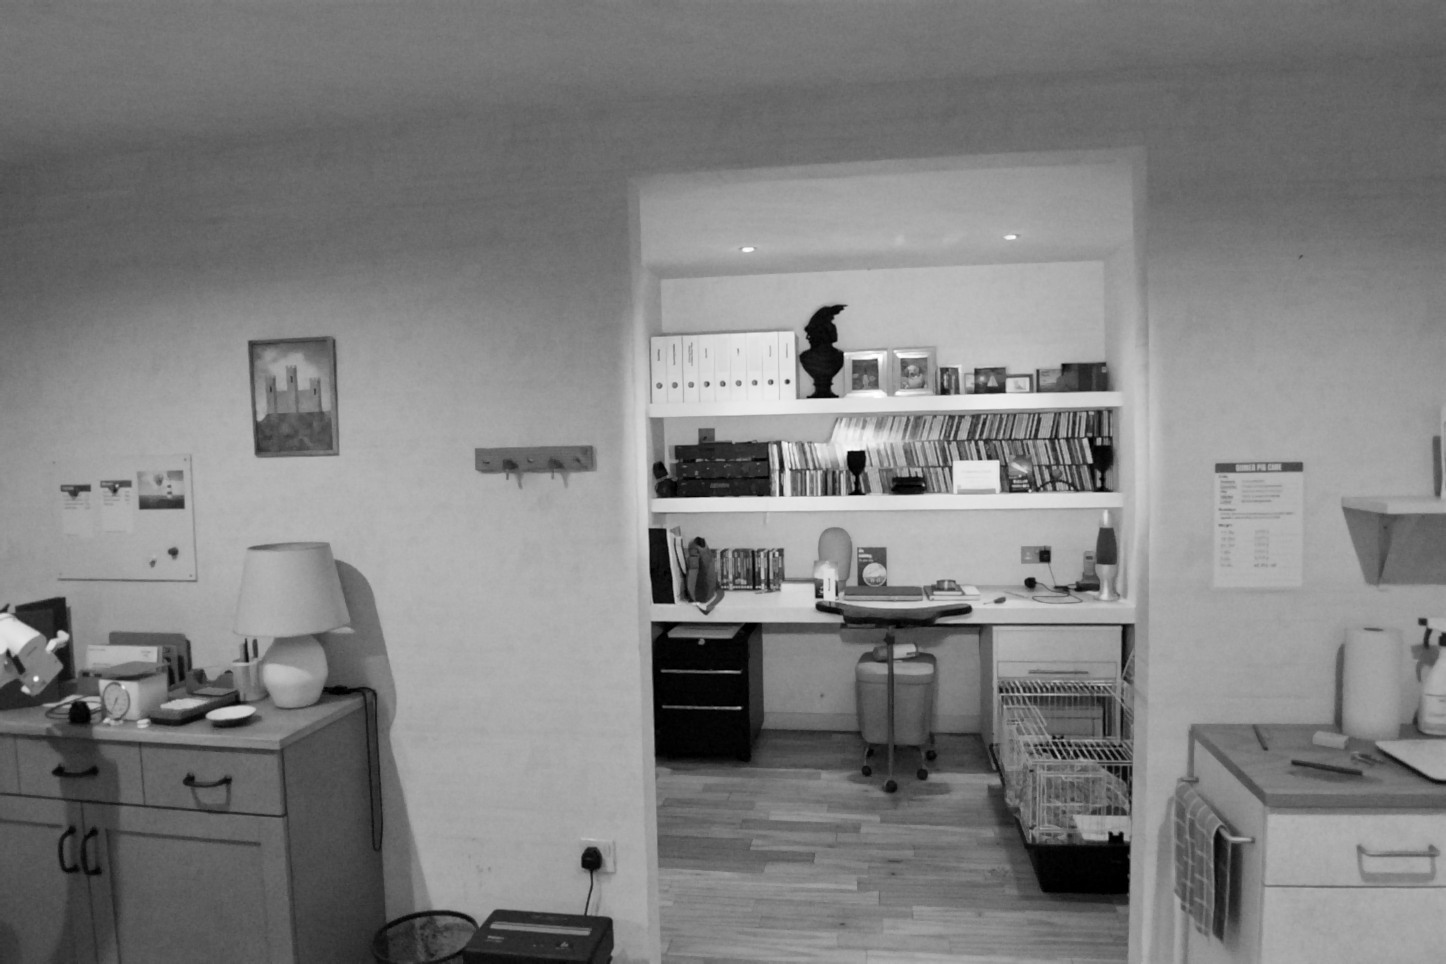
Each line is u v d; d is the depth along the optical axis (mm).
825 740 4636
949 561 4660
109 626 2555
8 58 1824
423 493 2388
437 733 2416
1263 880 1715
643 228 3629
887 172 2270
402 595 2411
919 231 3780
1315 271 2039
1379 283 2019
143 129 2296
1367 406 2036
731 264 4430
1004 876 3136
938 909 2929
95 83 1985
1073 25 1851
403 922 2461
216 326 2456
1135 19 1821
